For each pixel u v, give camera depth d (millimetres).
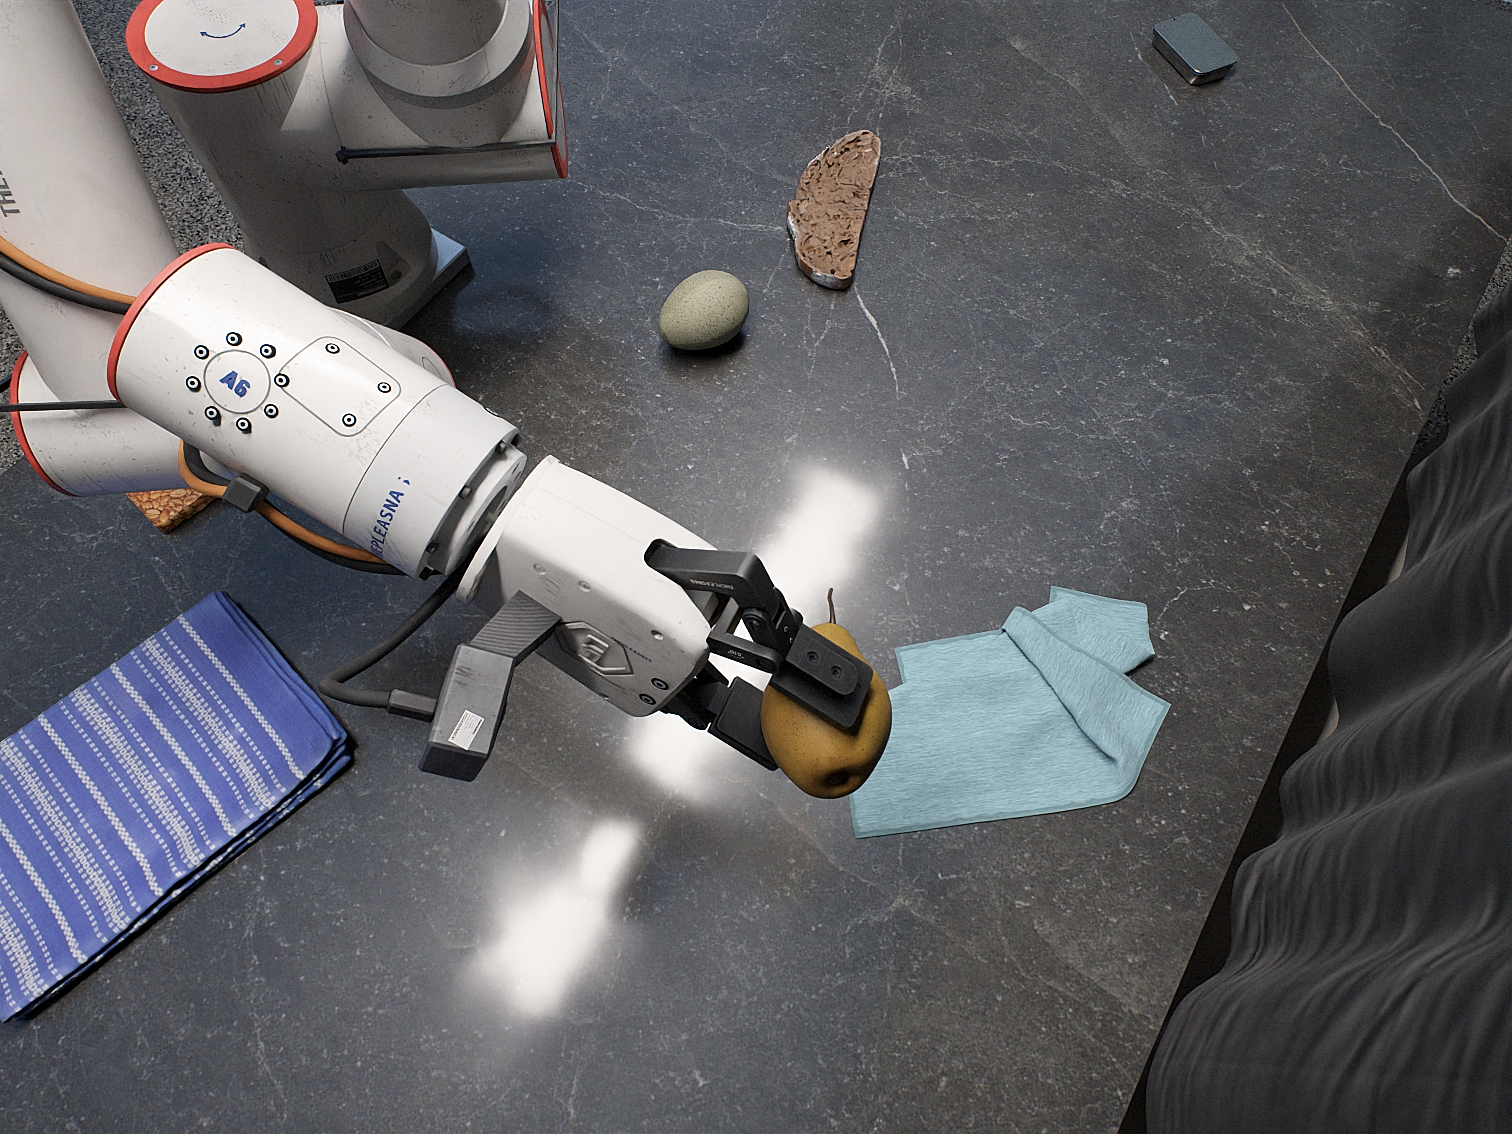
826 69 964
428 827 642
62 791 640
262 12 643
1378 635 642
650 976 604
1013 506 751
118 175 433
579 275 848
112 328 449
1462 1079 342
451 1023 592
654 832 641
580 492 398
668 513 746
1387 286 848
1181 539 740
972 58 972
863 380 802
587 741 668
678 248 862
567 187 893
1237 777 661
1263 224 878
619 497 404
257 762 645
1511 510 557
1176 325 829
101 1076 580
